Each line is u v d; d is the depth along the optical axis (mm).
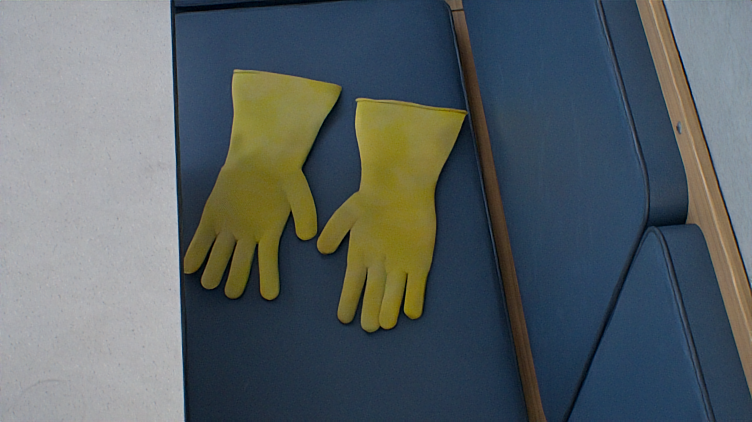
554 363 1317
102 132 1261
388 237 1526
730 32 951
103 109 1276
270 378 1439
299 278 1509
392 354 1456
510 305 1551
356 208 1550
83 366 1125
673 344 981
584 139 1177
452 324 1477
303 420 1412
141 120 1269
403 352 1458
